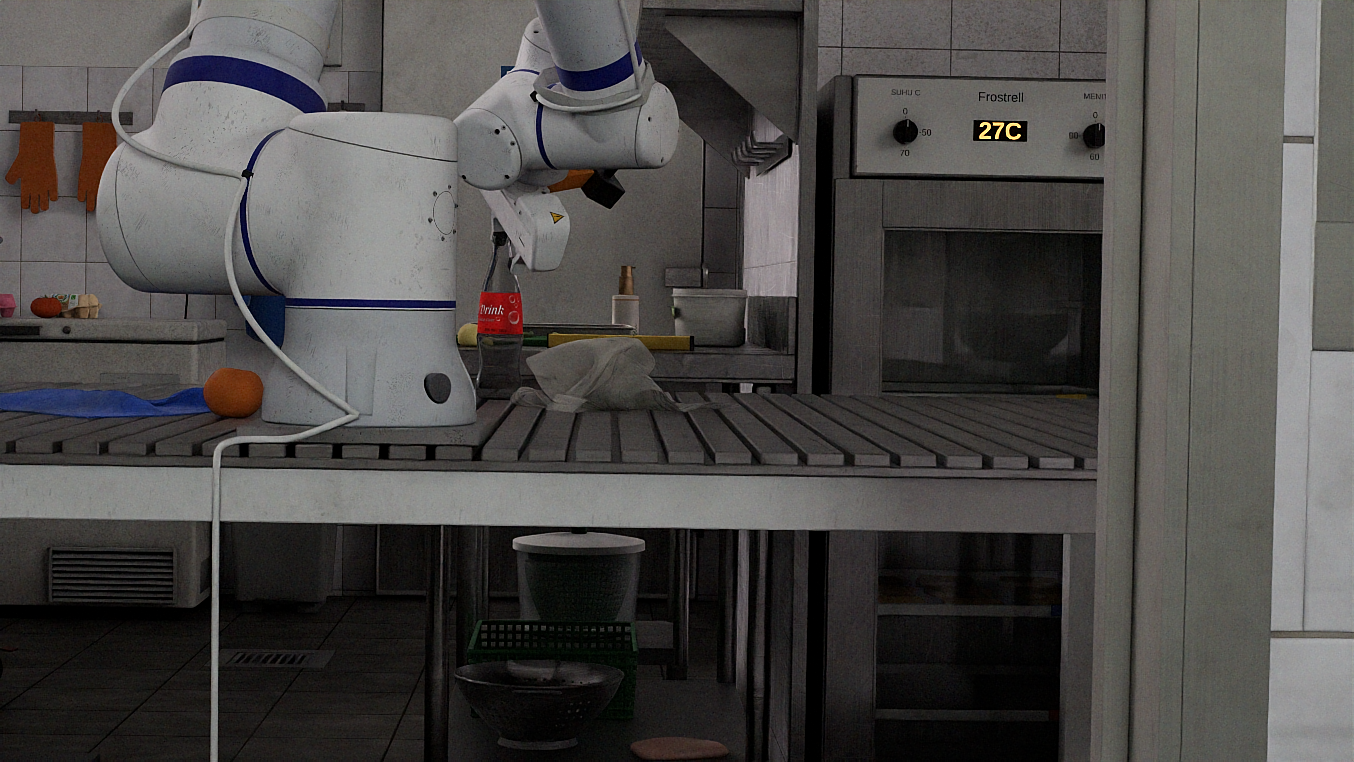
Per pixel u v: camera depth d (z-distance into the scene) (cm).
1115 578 103.6
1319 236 98.5
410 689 584.5
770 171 447.8
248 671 607.3
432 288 224.3
